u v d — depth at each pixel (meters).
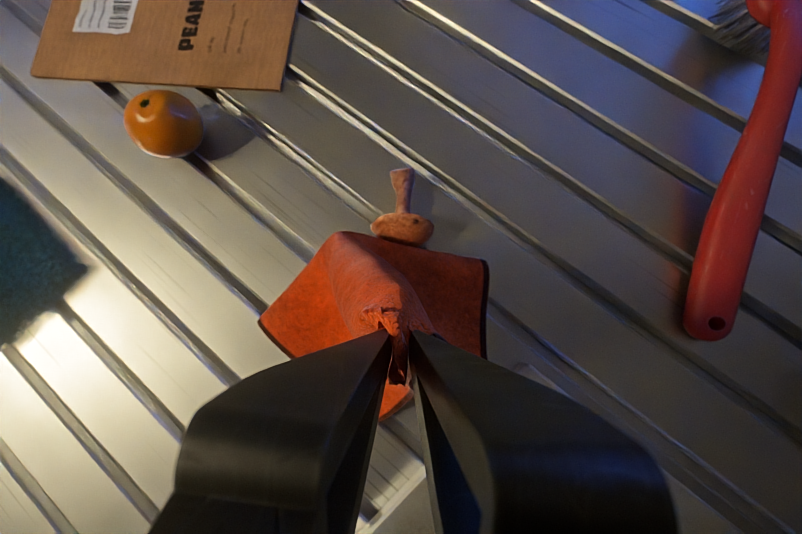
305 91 0.308
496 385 0.073
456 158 0.283
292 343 0.267
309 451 0.053
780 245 0.248
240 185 0.300
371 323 0.129
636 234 0.270
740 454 0.230
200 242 0.295
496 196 0.275
